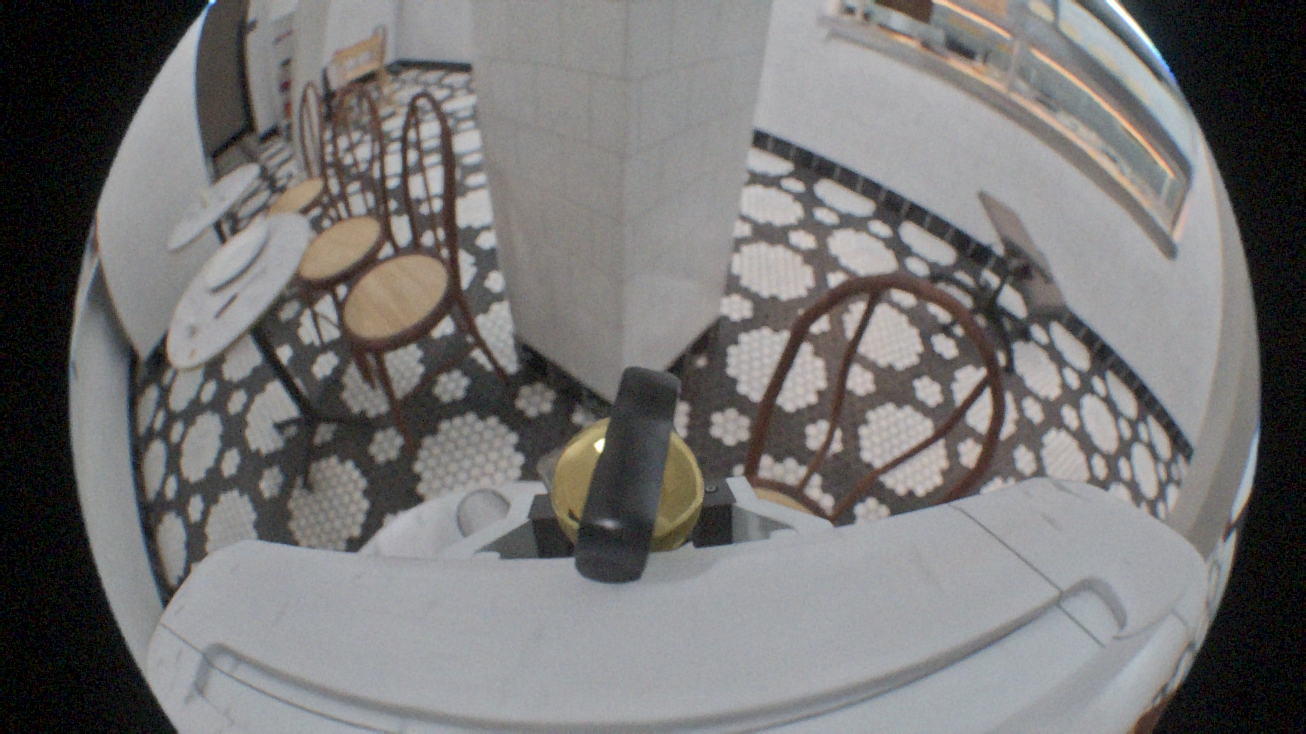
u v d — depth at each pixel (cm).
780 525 10.0
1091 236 168.4
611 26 63.2
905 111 207.1
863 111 223.6
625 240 97.8
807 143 261.0
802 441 159.4
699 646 5.5
